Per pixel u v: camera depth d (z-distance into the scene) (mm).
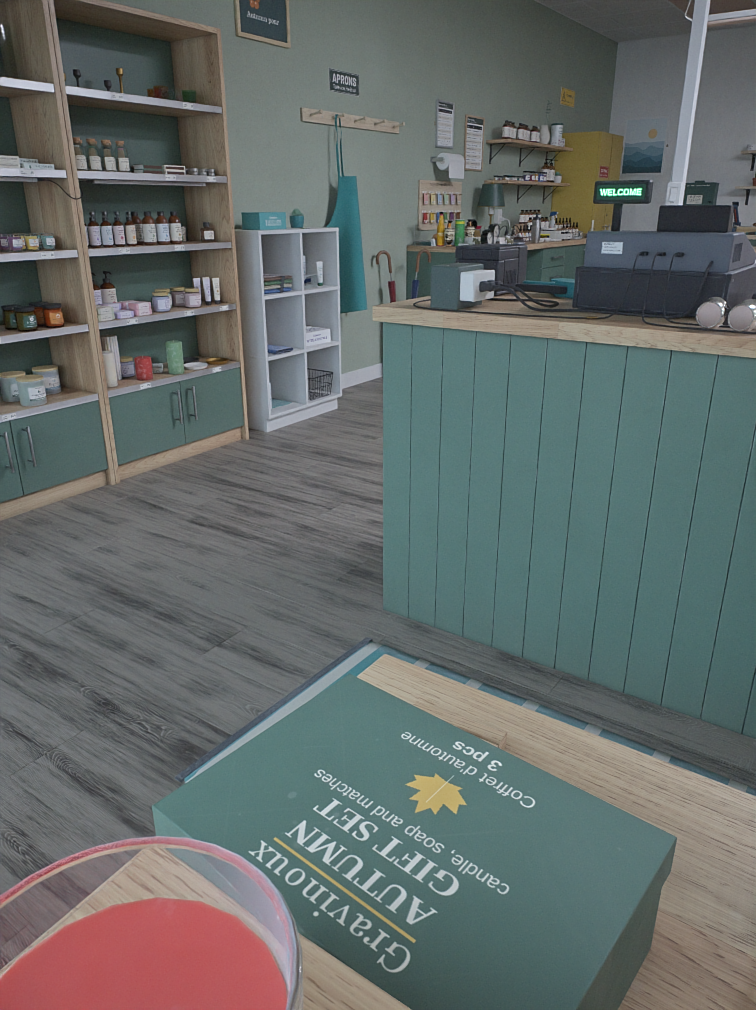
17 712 1847
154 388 3435
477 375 1874
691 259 1701
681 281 1709
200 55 3394
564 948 344
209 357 3959
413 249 5384
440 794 435
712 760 1681
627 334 1609
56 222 3002
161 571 2560
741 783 1614
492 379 1854
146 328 3692
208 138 3514
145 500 3179
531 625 2011
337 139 4466
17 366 3191
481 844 401
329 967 257
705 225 1722
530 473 1873
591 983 329
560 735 611
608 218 7411
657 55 7632
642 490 1720
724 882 478
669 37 7525
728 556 1653
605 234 1793
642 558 1774
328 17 4288
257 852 396
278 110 4122
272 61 4014
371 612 2297
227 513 3042
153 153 3519
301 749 471
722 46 7295
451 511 2048
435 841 403
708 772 1638
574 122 7328
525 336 1770
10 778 1634
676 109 7681
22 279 3130
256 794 435
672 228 1764
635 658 1861
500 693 1906
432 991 326
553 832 408
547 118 6830
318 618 2265
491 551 2012
